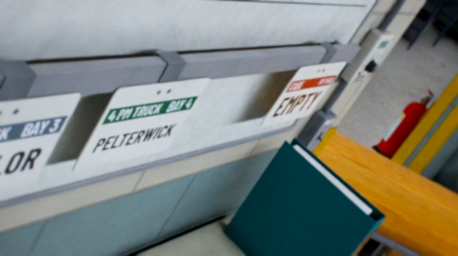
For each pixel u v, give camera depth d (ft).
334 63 4.532
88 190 3.770
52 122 2.658
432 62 28.120
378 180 7.937
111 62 2.767
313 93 4.639
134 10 2.868
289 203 5.159
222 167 5.026
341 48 4.514
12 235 3.501
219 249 5.317
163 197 4.598
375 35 5.340
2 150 2.549
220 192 5.356
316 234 5.057
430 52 29.377
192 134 4.100
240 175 5.431
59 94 2.595
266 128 4.949
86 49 2.807
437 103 11.917
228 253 5.333
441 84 26.030
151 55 3.193
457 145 13.714
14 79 2.339
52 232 3.791
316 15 4.260
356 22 4.845
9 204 3.133
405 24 5.937
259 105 4.562
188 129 4.014
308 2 4.050
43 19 2.505
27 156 2.695
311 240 5.085
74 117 3.072
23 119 2.513
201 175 4.831
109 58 2.966
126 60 2.847
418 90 23.853
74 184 3.451
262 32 3.873
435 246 7.306
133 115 3.076
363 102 20.041
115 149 3.174
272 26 3.915
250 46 3.880
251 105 4.462
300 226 5.126
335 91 5.763
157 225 4.855
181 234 5.346
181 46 3.335
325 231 5.013
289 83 4.201
